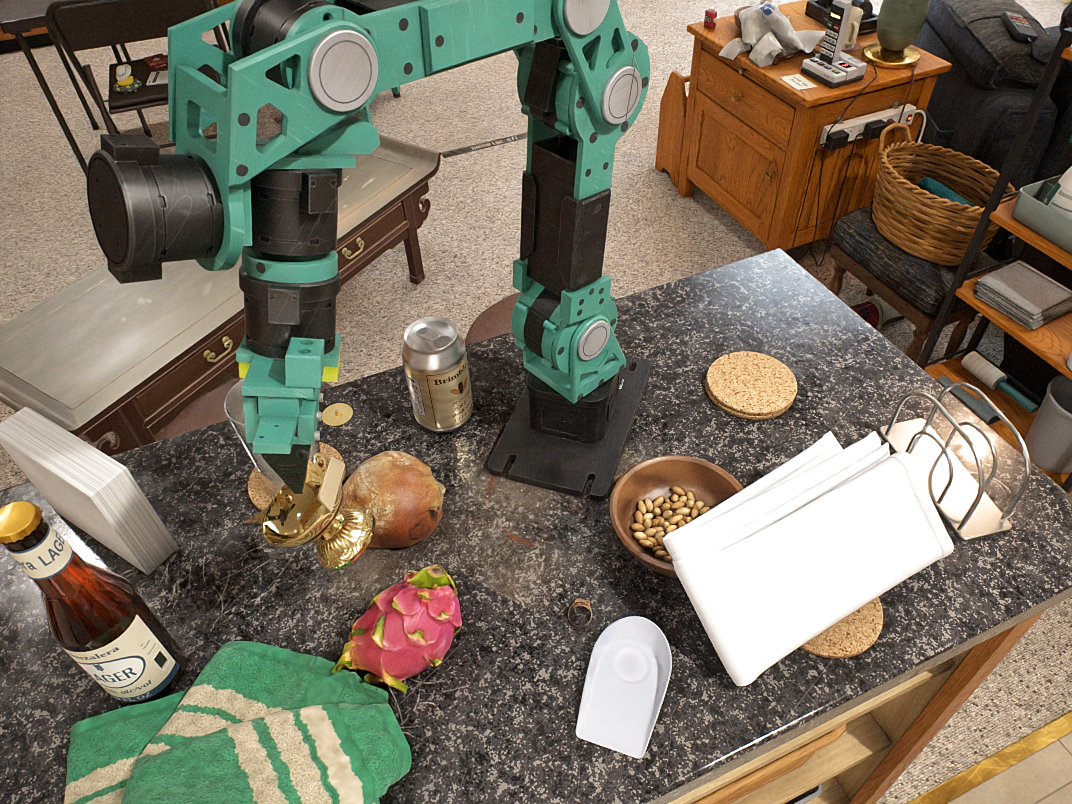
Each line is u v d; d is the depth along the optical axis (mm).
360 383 906
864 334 937
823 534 645
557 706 632
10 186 3084
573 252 642
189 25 413
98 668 586
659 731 616
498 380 902
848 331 942
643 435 835
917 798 1411
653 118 3311
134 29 2428
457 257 2645
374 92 438
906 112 2237
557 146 642
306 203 443
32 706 647
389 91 3584
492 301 2471
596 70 541
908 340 2278
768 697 632
